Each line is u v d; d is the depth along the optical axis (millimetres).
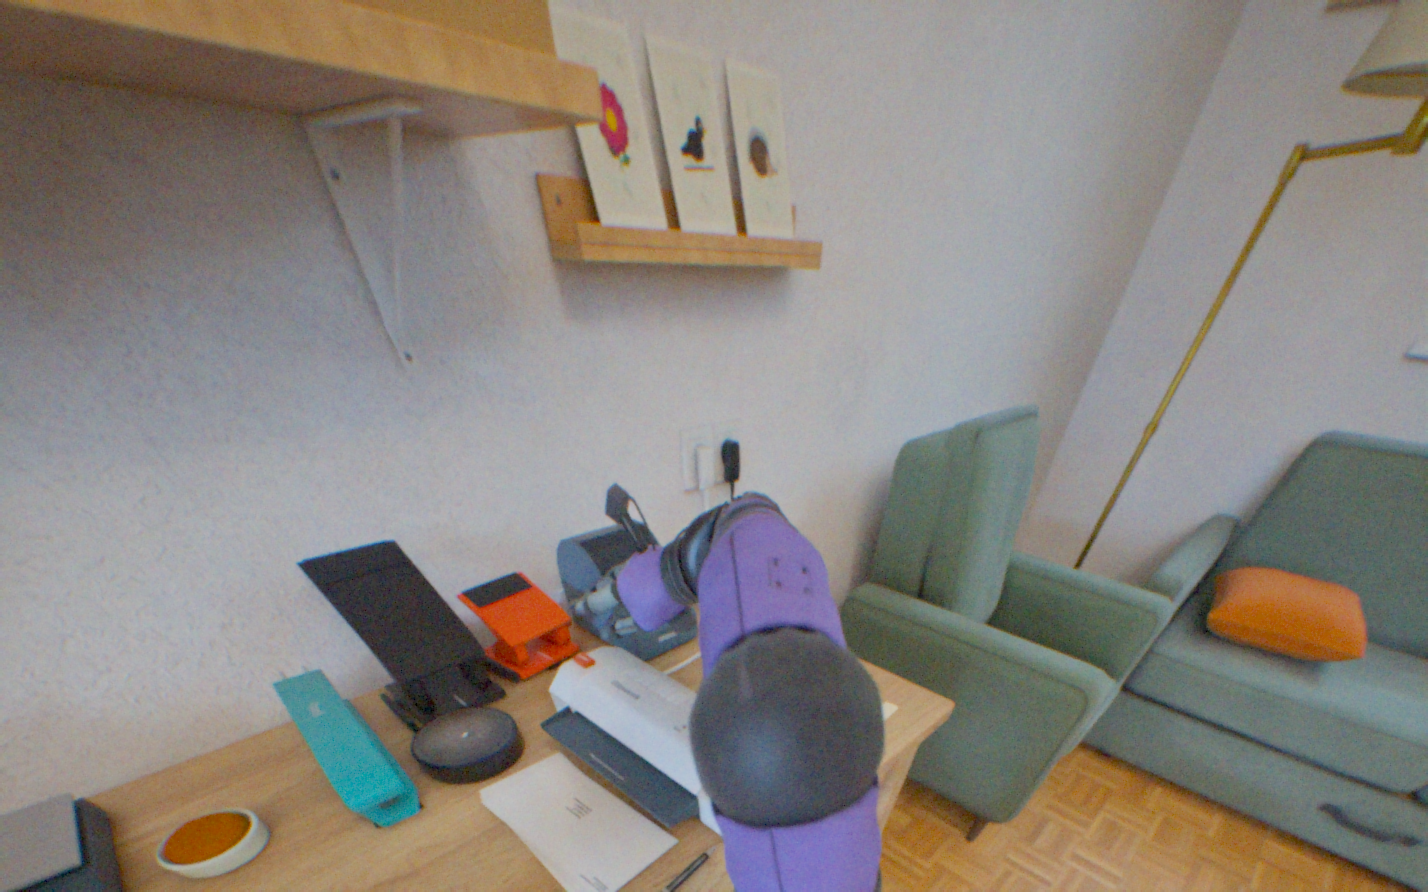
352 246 445
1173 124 1255
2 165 327
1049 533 2095
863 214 785
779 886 228
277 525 511
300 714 499
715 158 586
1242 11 1197
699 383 748
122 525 442
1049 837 1520
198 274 399
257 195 399
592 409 662
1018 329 1271
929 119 775
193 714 547
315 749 466
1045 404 1623
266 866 461
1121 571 2009
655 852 482
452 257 494
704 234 588
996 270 1085
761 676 179
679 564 454
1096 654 1352
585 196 533
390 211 451
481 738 546
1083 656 1376
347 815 504
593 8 469
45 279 357
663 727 508
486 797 524
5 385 368
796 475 999
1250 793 1491
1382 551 1414
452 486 599
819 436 984
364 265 454
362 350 486
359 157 423
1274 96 1239
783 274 747
